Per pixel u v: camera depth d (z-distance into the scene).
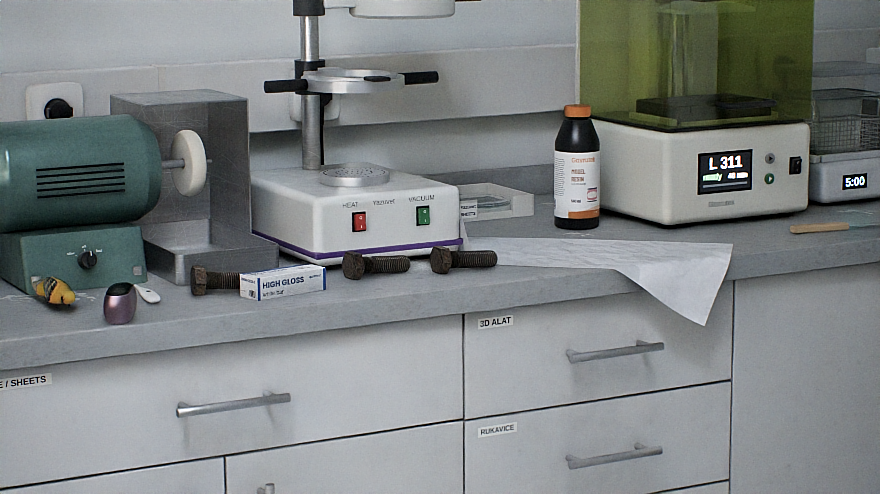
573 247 2.931
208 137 2.919
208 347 2.526
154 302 2.563
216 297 2.605
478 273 2.752
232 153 2.844
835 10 3.681
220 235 2.913
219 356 2.535
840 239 2.990
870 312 3.043
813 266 2.949
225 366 2.541
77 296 2.616
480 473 2.751
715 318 2.903
